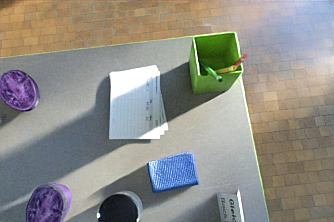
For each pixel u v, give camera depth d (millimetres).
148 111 505
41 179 483
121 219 400
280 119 1270
